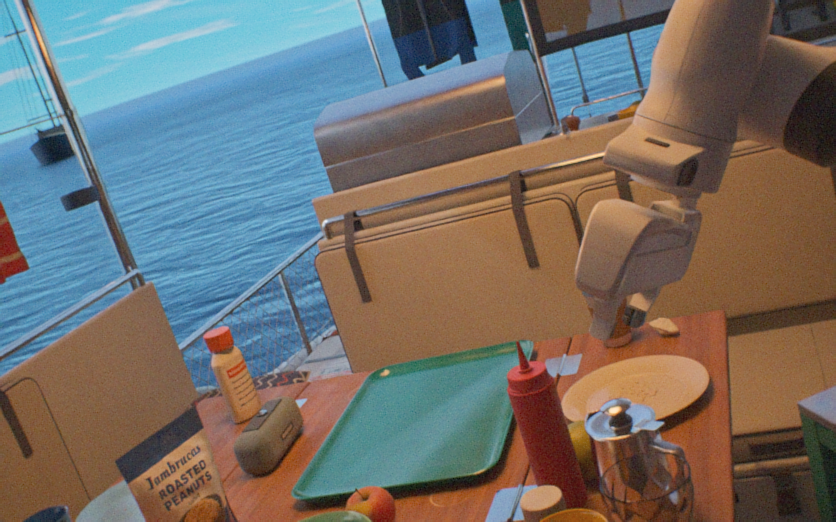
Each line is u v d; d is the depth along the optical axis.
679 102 0.743
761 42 0.732
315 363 3.017
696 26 0.727
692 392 1.167
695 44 0.728
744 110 0.793
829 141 0.751
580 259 0.740
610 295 0.731
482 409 1.336
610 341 1.402
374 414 1.442
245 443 1.346
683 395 1.177
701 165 0.739
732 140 0.757
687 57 0.732
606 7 1.952
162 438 1.122
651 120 0.757
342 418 1.432
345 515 1.031
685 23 0.734
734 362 1.821
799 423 1.555
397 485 1.161
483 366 1.492
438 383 1.482
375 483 1.219
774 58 0.775
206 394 2.328
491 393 1.380
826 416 1.232
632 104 2.242
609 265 0.726
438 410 1.381
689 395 1.164
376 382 1.563
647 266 0.777
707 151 0.737
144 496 1.086
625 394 1.233
